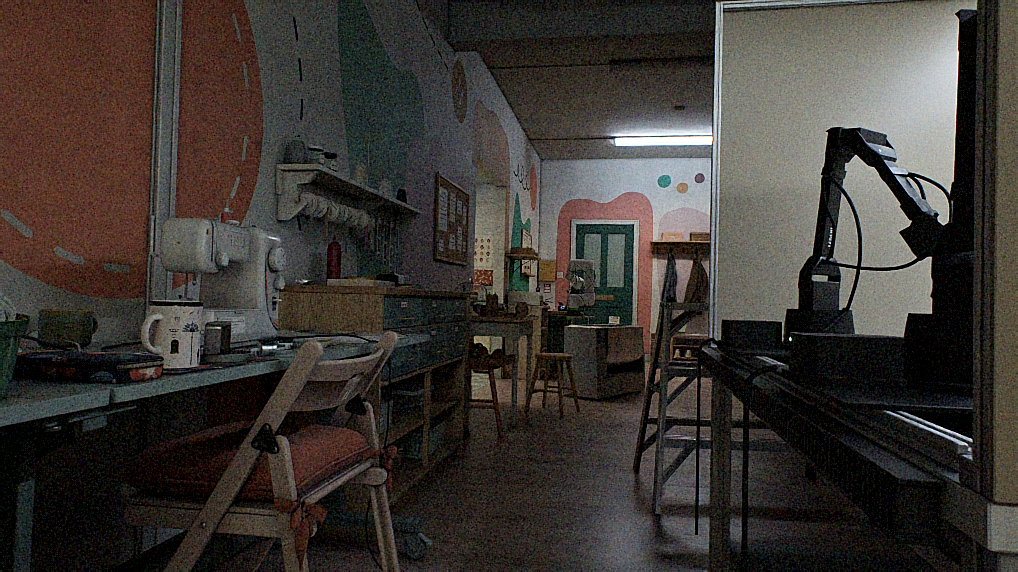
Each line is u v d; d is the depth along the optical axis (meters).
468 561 2.172
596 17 4.549
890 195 1.743
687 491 3.049
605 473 3.326
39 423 0.778
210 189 2.061
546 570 2.117
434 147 4.448
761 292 1.792
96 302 1.633
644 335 9.647
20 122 1.422
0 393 0.742
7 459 1.034
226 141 2.138
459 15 4.714
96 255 1.630
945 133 1.724
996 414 0.394
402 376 2.573
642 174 9.721
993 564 0.411
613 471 3.370
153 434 1.816
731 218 1.812
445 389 3.600
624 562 2.199
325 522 2.198
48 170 1.492
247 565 1.682
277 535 1.246
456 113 5.003
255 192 2.310
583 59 5.812
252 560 1.680
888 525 0.471
